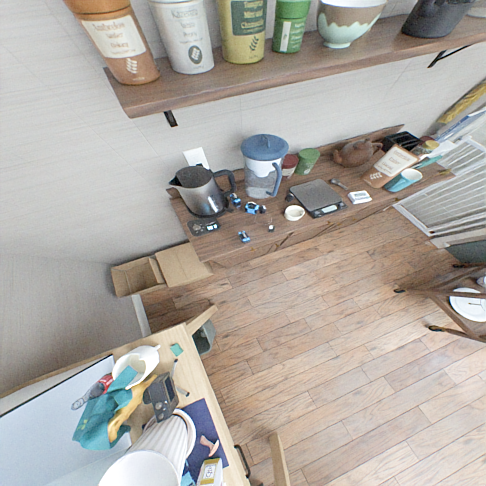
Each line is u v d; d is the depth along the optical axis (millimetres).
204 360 1193
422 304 1318
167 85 284
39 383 535
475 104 916
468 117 830
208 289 1396
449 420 1041
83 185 547
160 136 481
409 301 1329
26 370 605
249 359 1190
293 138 677
